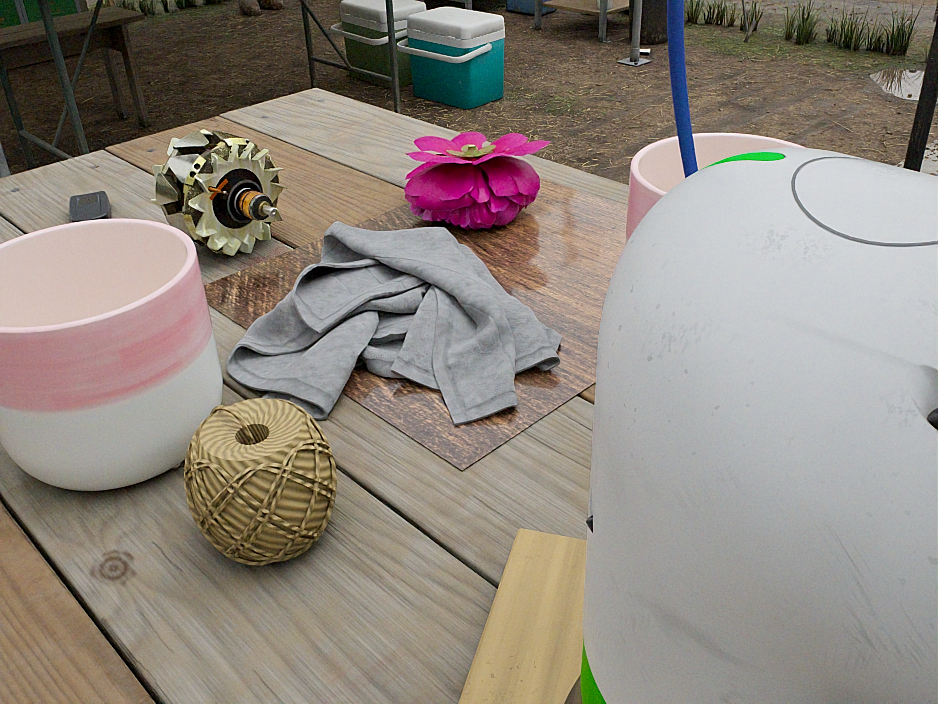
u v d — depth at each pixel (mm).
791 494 182
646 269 218
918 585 167
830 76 3922
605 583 250
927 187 204
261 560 468
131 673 419
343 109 1147
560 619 416
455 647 424
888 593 171
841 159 222
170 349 495
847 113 3491
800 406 182
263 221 800
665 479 207
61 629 442
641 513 217
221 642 432
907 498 167
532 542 459
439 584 458
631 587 233
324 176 950
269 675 415
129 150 1043
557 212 846
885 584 171
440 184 793
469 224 800
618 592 241
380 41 3828
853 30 4231
